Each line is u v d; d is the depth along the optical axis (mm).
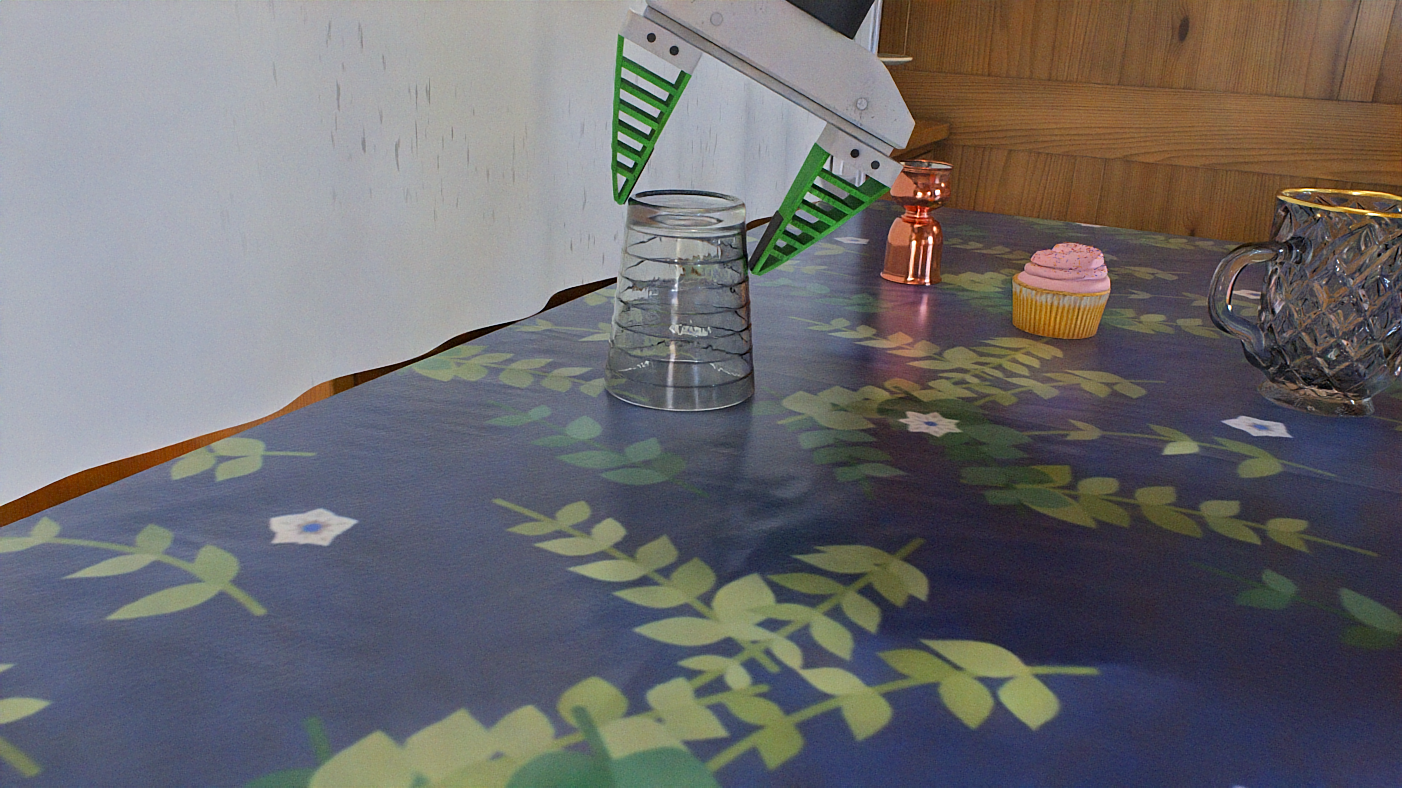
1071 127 1896
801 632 350
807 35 501
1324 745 307
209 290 467
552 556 391
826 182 1141
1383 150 1703
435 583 369
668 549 400
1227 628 364
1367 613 378
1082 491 466
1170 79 1812
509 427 507
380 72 532
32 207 400
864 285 804
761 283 795
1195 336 710
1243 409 577
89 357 432
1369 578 403
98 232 422
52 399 423
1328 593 391
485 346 622
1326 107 1720
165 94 430
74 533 391
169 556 379
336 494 431
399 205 563
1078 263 679
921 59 1981
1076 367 635
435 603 357
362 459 464
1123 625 363
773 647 341
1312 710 322
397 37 538
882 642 347
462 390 551
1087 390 596
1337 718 319
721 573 385
